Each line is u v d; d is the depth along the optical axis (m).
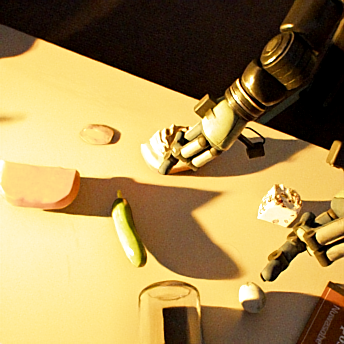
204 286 1.026
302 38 0.886
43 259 0.992
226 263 1.054
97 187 1.075
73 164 1.088
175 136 1.099
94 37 2.231
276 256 0.707
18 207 1.027
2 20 2.183
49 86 1.158
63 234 1.020
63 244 1.011
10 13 2.205
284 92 0.906
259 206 1.123
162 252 1.040
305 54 0.874
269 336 1.006
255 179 1.150
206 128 0.919
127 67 2.195
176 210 1.085
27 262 0.984
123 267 1.013
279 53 0.862
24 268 0.979
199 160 0.956
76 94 1.162
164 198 1.091
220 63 2.293
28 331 0.933
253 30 2.411
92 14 2.282
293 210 1.071
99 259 1.011
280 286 1.054
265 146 1.192
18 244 0.996
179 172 1.124
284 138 1.211
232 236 1.082
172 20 2.349
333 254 0.679
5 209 1.021
